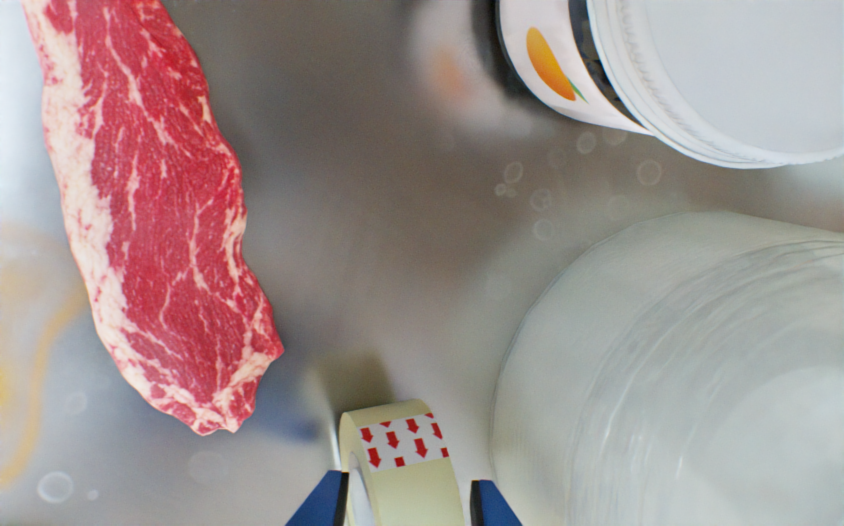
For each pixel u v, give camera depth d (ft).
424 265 0.964
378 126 0.933
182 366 0.887
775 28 0.659
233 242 0.884
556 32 0.778
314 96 0.914
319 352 0.951
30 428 0.896
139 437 0.922
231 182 0.875
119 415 0.915
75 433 0.908
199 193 0.866
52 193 0.873
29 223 0.872
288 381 0.948
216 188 0.872
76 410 0.905
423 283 0.967
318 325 0.947
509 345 0.999
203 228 0.875
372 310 0.958
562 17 0.758
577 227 0.998
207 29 0.884
